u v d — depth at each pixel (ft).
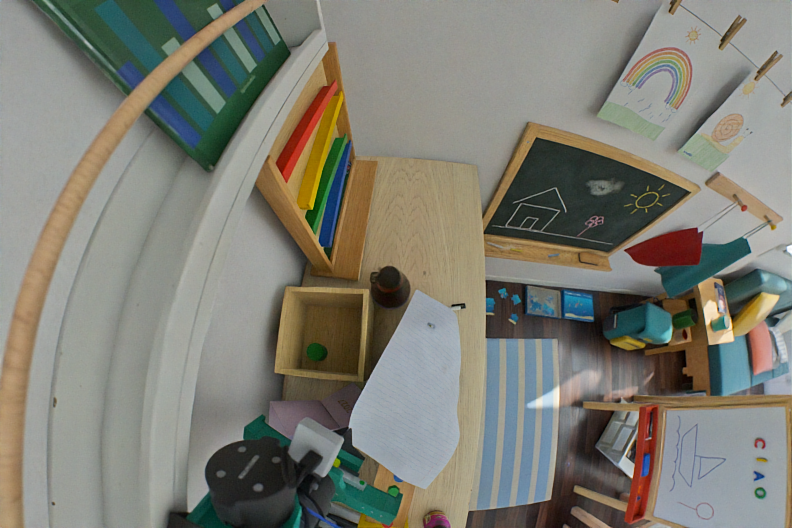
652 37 0.659
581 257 3.207
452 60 1.362
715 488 0.986
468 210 1.998
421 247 1.896
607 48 0.927
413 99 1.712
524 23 0.999
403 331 1.291
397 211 2.013
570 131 1.651
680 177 1.523
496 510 3.374
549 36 1.022
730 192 1.285
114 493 0.306
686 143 1.153
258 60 0.689
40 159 0.221
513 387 4.185
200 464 0.779
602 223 2.601
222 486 0.358
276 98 0.655
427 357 1.292
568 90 1.330
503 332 4.562
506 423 3.963
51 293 0.292
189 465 0.714
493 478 3.613
